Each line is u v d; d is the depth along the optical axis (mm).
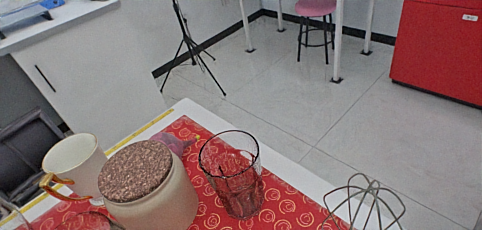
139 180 391
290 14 2904
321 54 2399
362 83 2030
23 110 1896
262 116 1932
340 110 1859
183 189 429
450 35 1503
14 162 1404
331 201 459
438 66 1636
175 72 2549
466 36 1455
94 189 482
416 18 1573
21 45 1268
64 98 1490
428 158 1489
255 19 3132
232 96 2152
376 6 2245
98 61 1542
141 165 412
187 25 2549
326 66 2257
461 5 1395
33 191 1442
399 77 1847
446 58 1582
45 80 1370
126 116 1786
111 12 1496
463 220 1233
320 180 491
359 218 431
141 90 1792
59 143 485
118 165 419
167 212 409
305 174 505
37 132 1466
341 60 2287
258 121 1901
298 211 454
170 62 2564
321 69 2236
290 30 2815
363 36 2468
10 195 1380
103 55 1549
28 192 1423
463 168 1416
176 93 2298
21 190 1415
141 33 2275
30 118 1399
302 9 2059
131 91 1746
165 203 400
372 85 1997
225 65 2506
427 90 1839
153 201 392
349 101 1910
